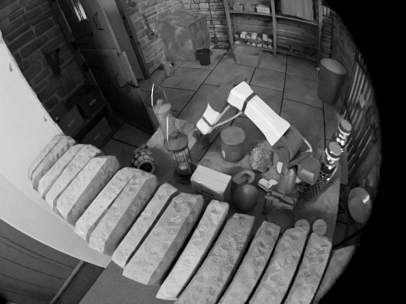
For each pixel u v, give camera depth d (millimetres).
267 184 690
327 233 479
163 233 405
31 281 974
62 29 1710
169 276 361
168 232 401
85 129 2382
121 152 2191
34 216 753
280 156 454
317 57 2224
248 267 317
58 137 765
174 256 396
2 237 791
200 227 417
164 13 3057
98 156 653
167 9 3090
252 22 2845
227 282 327
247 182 709
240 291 289
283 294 247
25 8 1263
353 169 1049
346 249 245
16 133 619
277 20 2504
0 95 519
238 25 3125
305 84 2150
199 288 322
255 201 609
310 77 2222
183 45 3052
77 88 2224
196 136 843
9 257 826
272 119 448
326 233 481
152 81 3081
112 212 484
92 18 1312
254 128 1911
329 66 1493
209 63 3010
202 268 349
